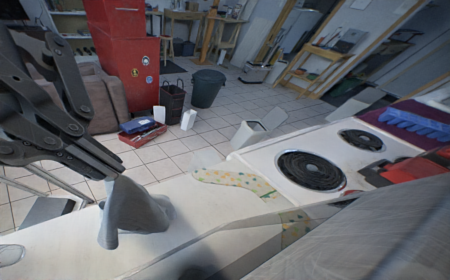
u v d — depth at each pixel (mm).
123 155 1570
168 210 331
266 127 1491
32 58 79
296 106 2546
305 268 50
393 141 582
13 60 68
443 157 445
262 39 2876
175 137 1808
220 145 1796
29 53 77
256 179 403
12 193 1227
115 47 1185
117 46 1185
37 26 2341
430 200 56
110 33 1117
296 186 409
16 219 1115
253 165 434
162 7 2786
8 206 1164
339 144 539
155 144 1709
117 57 1251
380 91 1826
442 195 56
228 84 2816
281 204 369
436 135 593
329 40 2192
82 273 255
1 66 62
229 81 2899
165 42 2731
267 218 162
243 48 3157
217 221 330
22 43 75
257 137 1506
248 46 3076
